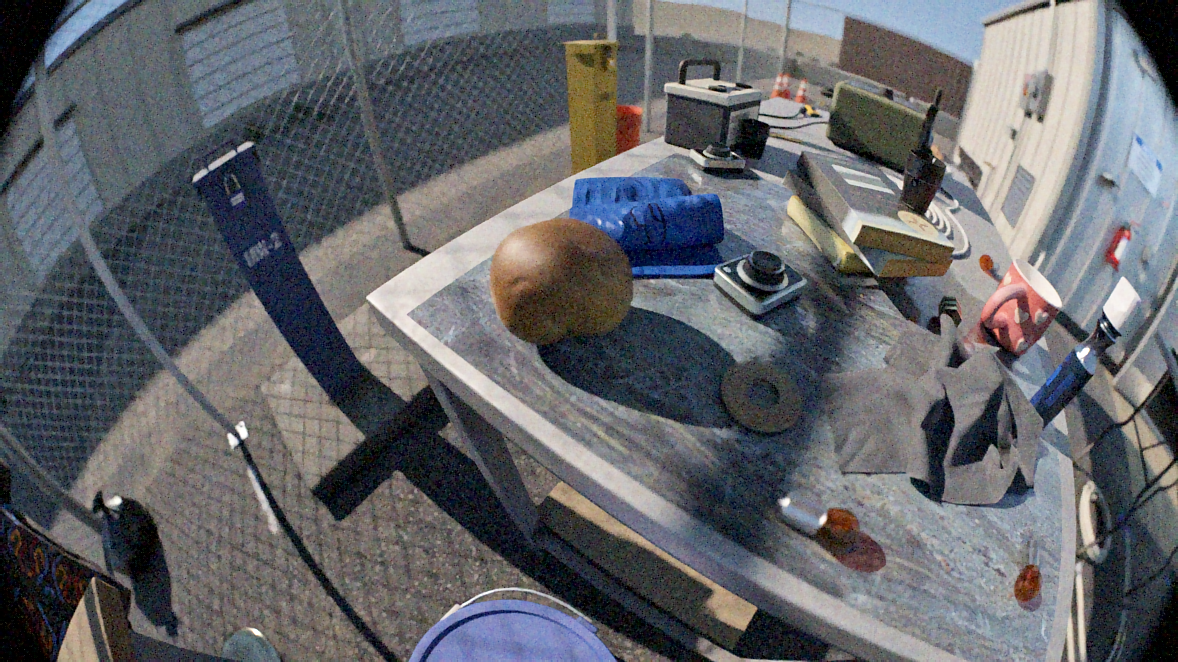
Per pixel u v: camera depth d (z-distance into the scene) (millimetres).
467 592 769
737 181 440
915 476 162
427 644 406
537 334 228
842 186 297
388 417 1024
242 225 612
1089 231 890
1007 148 1804
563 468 213
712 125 466
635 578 654
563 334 234
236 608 619
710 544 166
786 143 585
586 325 220
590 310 212
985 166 2367
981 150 2494
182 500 806
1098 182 668
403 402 1058
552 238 212
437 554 829
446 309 282
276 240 706
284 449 1003
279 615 646
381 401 1059
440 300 290
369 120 1258
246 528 799
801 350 247
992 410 172
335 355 999
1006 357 234
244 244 636
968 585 121
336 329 969
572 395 227
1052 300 193
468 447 460
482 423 417
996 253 378
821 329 261
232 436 992
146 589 518
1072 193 578
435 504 920
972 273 329
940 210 455
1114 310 85
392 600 736
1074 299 1187
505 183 2229
